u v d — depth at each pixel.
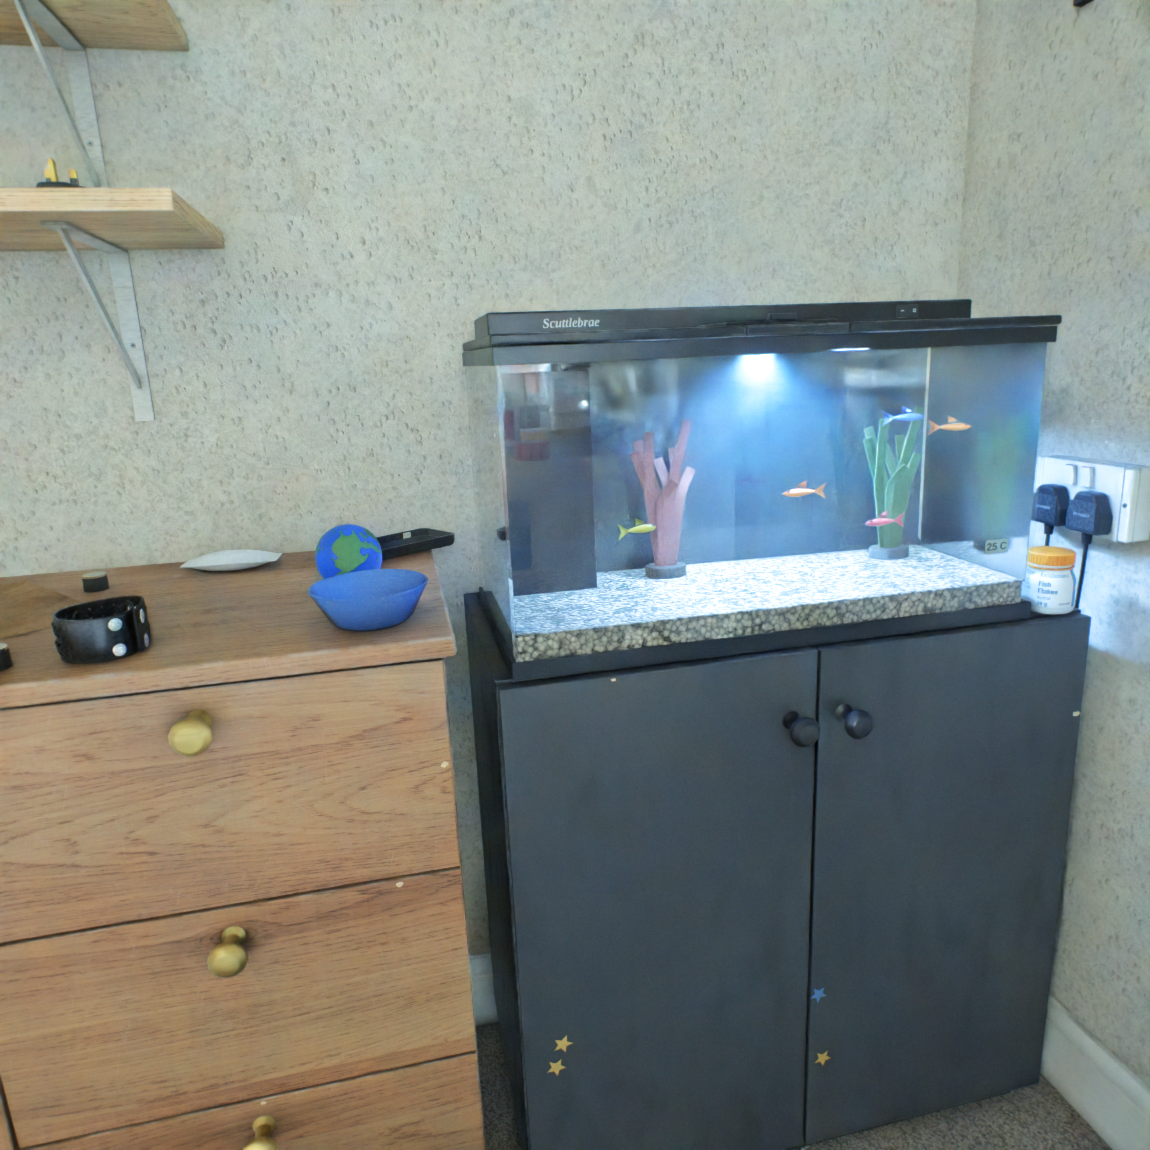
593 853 0.884
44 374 0.997
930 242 1.214
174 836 0.719
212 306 1.022
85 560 1.054
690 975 0.949
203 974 0.753
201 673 0.685
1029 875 1.032
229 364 1.041
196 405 1.043
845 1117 1.055
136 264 0.993
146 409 1.027
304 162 1.009
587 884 0.891
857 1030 1.026
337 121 1.007
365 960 0.787
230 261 1.015
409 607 0.759
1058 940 1.161
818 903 0.967
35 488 1.023
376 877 0.770
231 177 0.995
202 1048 0.770
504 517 0.794
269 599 0.868
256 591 0.902
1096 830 1.077
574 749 0.851
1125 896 1.042
